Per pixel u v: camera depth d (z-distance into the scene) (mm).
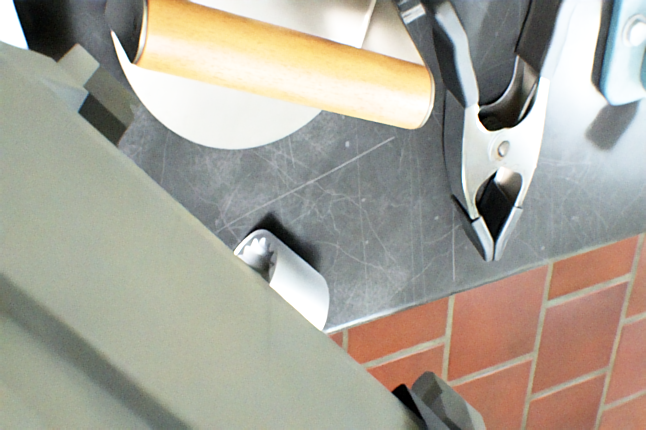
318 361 100
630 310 2037
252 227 452
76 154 89
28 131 84
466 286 542
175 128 402
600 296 1963
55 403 64
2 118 82
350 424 95
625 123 523
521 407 2063
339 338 1699
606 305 1989
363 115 351
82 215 81
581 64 485
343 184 462
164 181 418
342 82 335
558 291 1894
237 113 411
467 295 1783
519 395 2035
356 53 341
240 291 97
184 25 301
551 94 487
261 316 96
